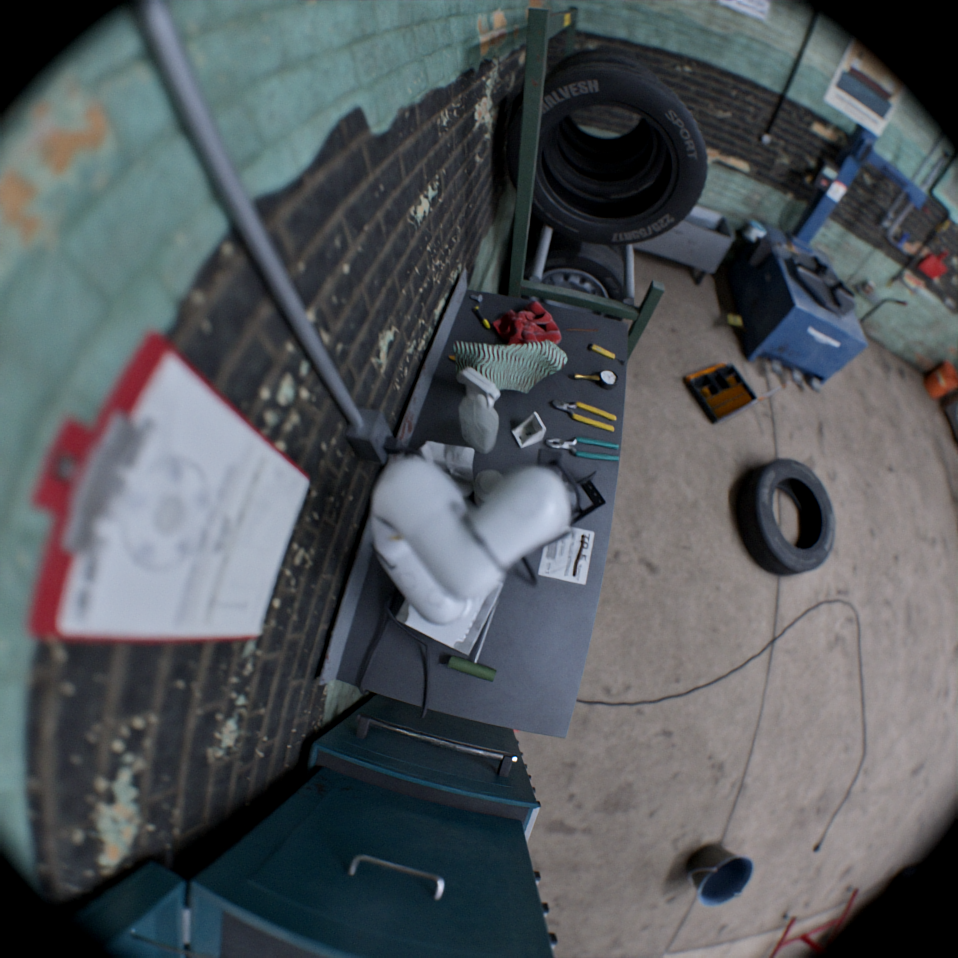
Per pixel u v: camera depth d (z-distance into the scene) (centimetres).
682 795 128.2
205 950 16.8
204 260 23.8
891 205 117.0
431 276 82.6
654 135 94.4
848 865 85.3
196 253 22.7
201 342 27.0
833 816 105.5
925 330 177.5
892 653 137.5
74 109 7.2
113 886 13.9
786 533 170.5
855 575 158.4
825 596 156.4
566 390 97.8
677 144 74.6
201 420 27.2
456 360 85.0
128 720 22.9
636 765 136.4
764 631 153.6
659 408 197.7
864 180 116.9
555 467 62.8
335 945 19.1
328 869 32.1
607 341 103.6
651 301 101.8
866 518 170.1
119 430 18.8
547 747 142.3
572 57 97.5
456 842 46.6
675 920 97.5
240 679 42.1
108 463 18.2
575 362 101.0
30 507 14.2
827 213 143.7
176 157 16.3
